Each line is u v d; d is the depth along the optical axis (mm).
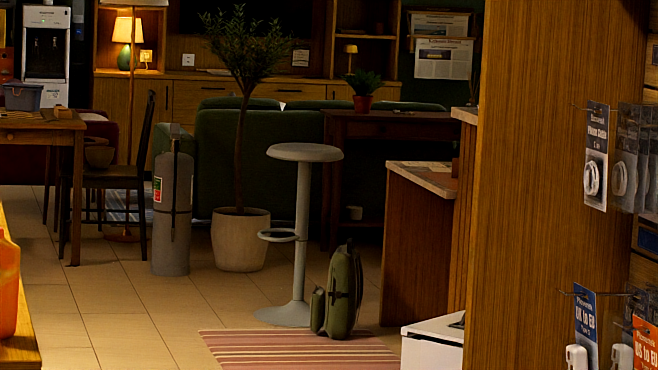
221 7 11665
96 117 10027
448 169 7158
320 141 9203
